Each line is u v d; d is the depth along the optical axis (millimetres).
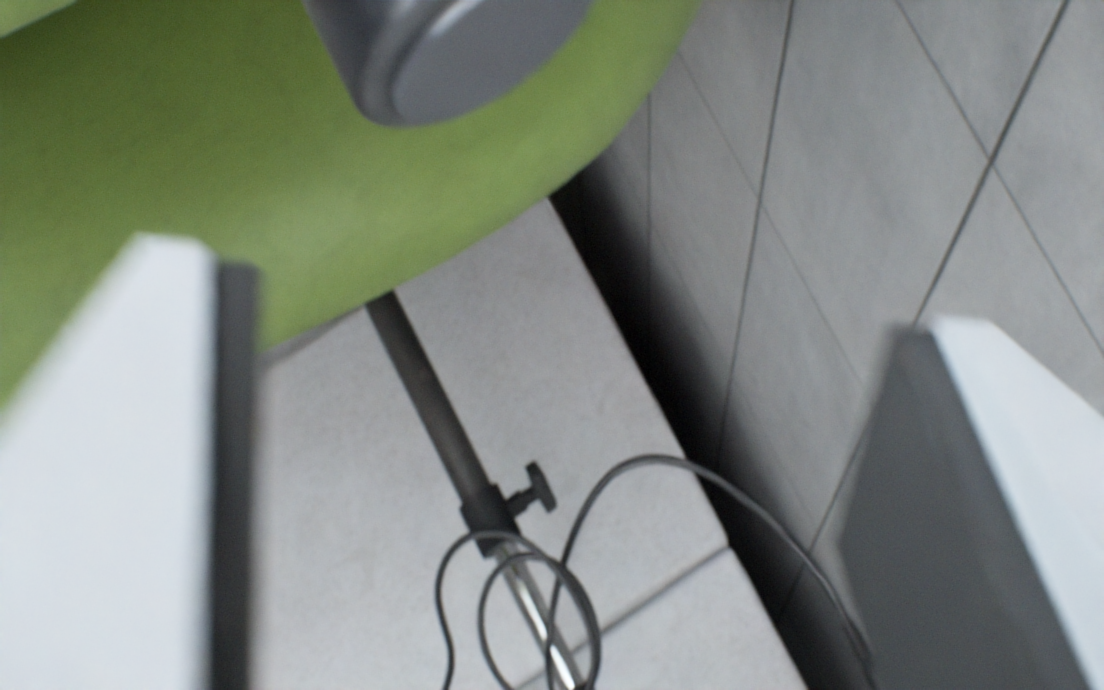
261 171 1386
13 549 51
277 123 1391
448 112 201
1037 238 1156
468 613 2452
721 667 2430
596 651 2008
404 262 1383
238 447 61
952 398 71
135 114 1402
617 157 2434
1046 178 1098
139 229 1387
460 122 1346
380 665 2443
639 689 2428
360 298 1396
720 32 1643
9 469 54
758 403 2302
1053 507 64
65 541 52
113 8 1417
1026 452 66
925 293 1429
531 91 1305
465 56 192
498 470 2489
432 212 1367
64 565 51
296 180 1382
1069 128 1035
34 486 54
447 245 1381
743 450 2575
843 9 1300
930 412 70
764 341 2089
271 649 2453
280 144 1388
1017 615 62
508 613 2450
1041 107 1057
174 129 1397
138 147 1398
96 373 60
